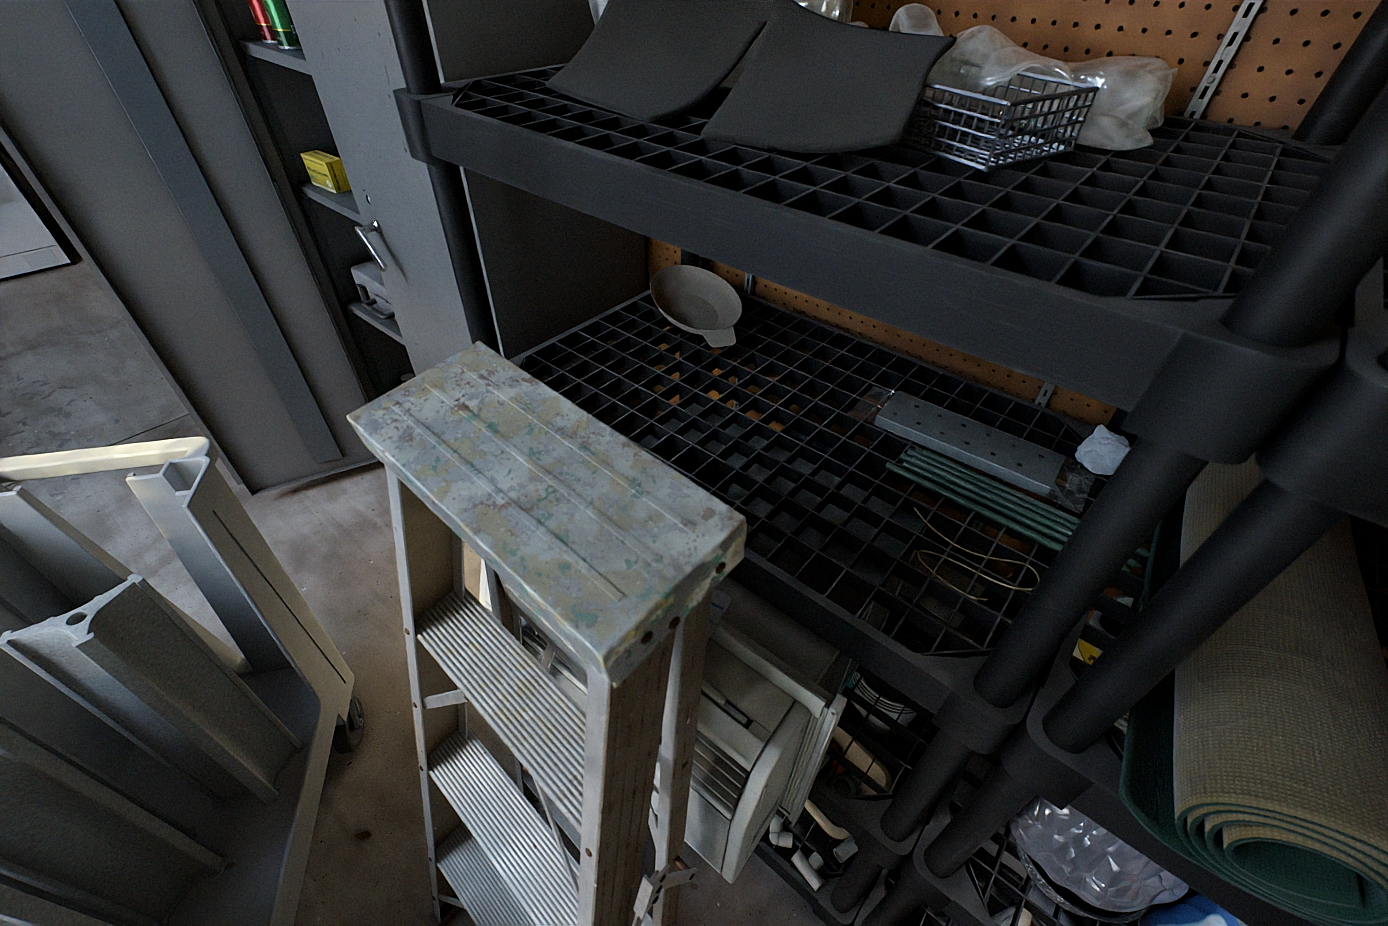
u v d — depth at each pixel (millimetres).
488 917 995
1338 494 347
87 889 900
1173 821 538
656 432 970
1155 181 557
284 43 1337
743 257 530
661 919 856
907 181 571
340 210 1531
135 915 974
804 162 583
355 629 1719
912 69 593
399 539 609
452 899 1087
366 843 1333
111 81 1319
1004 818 717
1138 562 752
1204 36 710
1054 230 478
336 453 2065
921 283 439
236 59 1407
